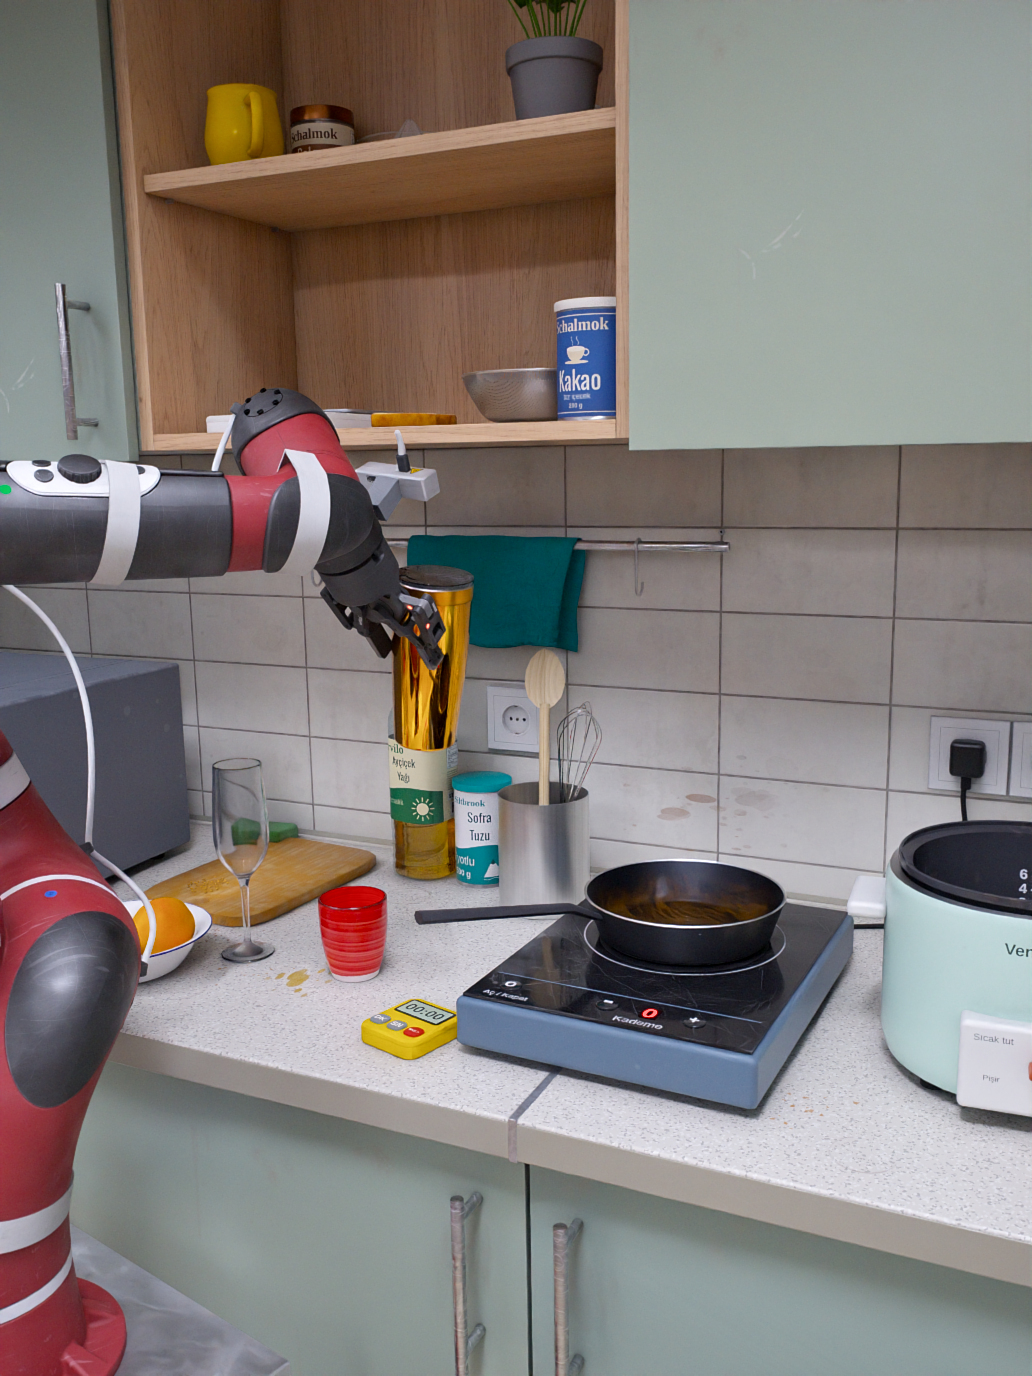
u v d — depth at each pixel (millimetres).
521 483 1559
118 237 1374
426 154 1230
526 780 1629
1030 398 1003
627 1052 1041
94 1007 937
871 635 1407
